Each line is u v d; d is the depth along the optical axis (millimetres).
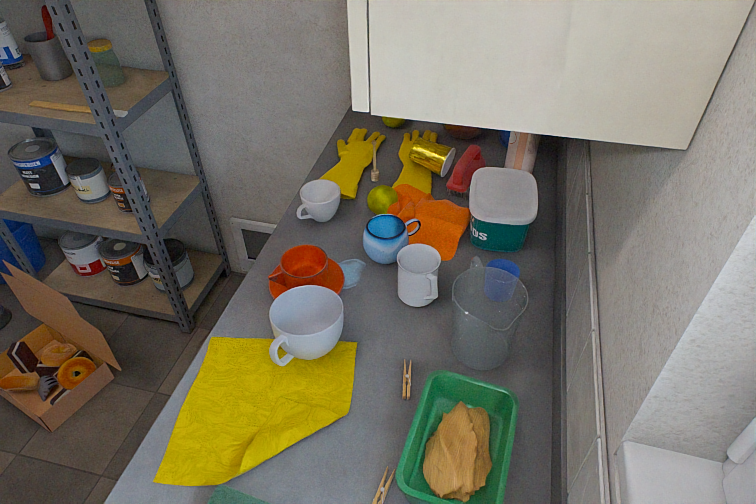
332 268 1085
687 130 470
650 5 416
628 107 470
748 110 380
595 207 861
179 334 2133
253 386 898
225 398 882
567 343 852
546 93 480
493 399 833
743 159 374
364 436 830
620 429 545
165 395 1931
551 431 833
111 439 1812
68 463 1756
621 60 446
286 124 1795
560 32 444
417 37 476
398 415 855
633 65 447
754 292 383
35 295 1896
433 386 846
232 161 1964
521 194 1113
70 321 1857
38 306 1962
